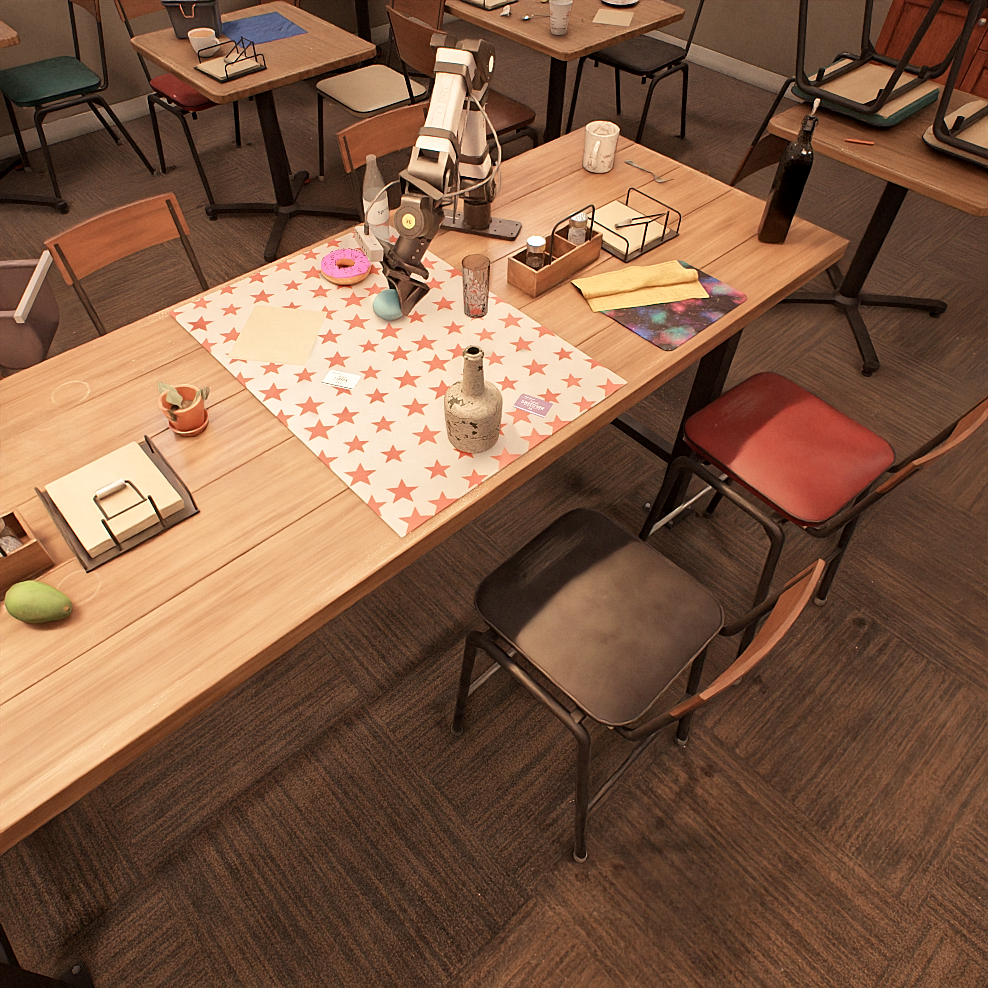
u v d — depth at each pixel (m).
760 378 1.807
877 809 1.781
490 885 1.663
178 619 1.044
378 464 1.233
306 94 4.316
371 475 1.217
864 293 3.131
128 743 0.931
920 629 2.098
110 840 1.712
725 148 3.957
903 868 1.698
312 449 1.252
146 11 3.249
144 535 1.129
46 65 3.358
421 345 1.432
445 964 1.565
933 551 2.274
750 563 2.235
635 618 1.356
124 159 3.786
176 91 3.227
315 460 1.241
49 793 0.890
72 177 3.661
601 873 1.682
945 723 1.921
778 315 3.025
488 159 1.565
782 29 4.209
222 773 1.813
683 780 1.818
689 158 3.879
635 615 1.360
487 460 1.242
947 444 1.314
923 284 3.180
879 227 2.717
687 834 1.738
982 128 2.333
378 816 1.754
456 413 1.184
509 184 1.842
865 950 1.593
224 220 3.427
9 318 2.054
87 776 0.912
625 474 2.458
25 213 3.442
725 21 4.423
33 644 1.016
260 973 1.550
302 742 1.865
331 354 1.411
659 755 1.857
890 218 2.685
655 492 2.410
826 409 1.735
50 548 1.119
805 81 2.471
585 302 1.534
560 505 2.369
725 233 1.711
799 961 1.578
